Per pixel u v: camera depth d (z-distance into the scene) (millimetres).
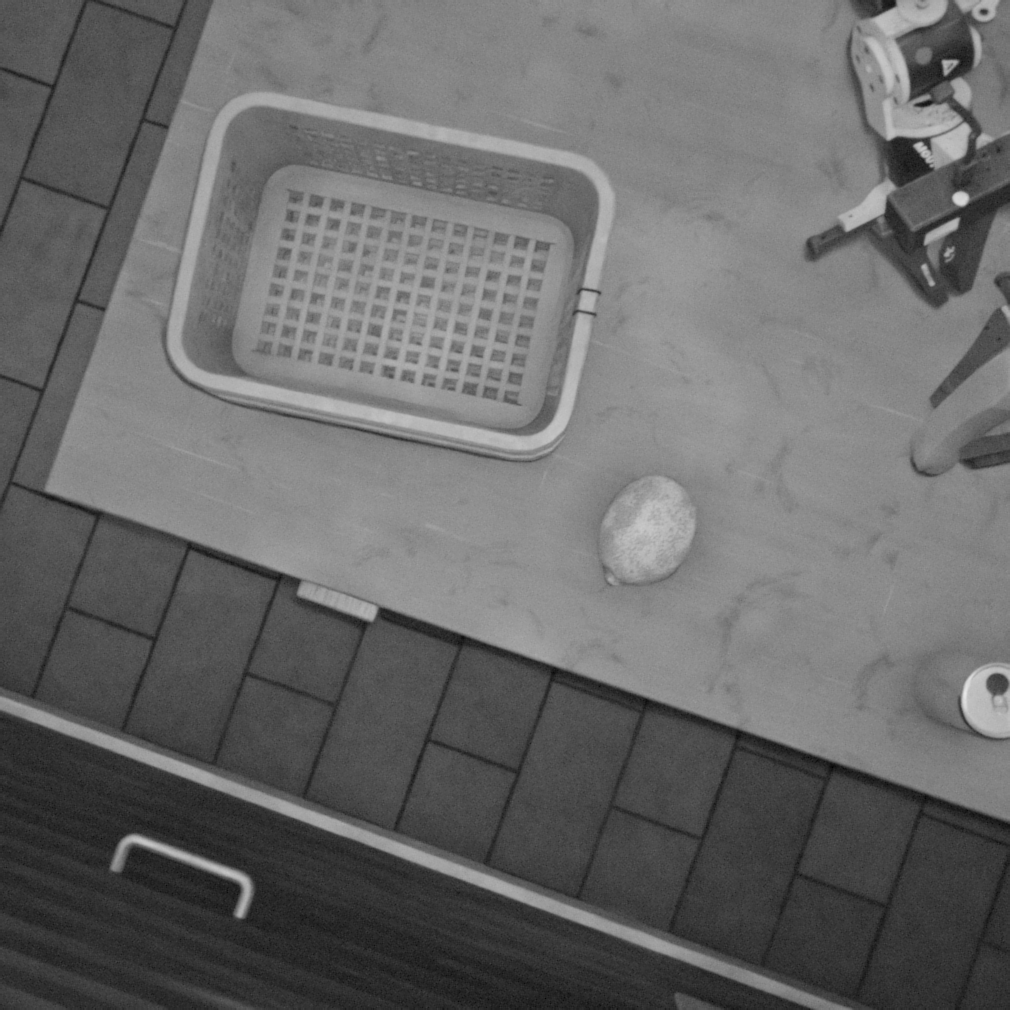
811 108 1439
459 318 1345
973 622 1418
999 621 1418
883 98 1022
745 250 1435
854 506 1425
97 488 1438
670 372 1432
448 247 1347
